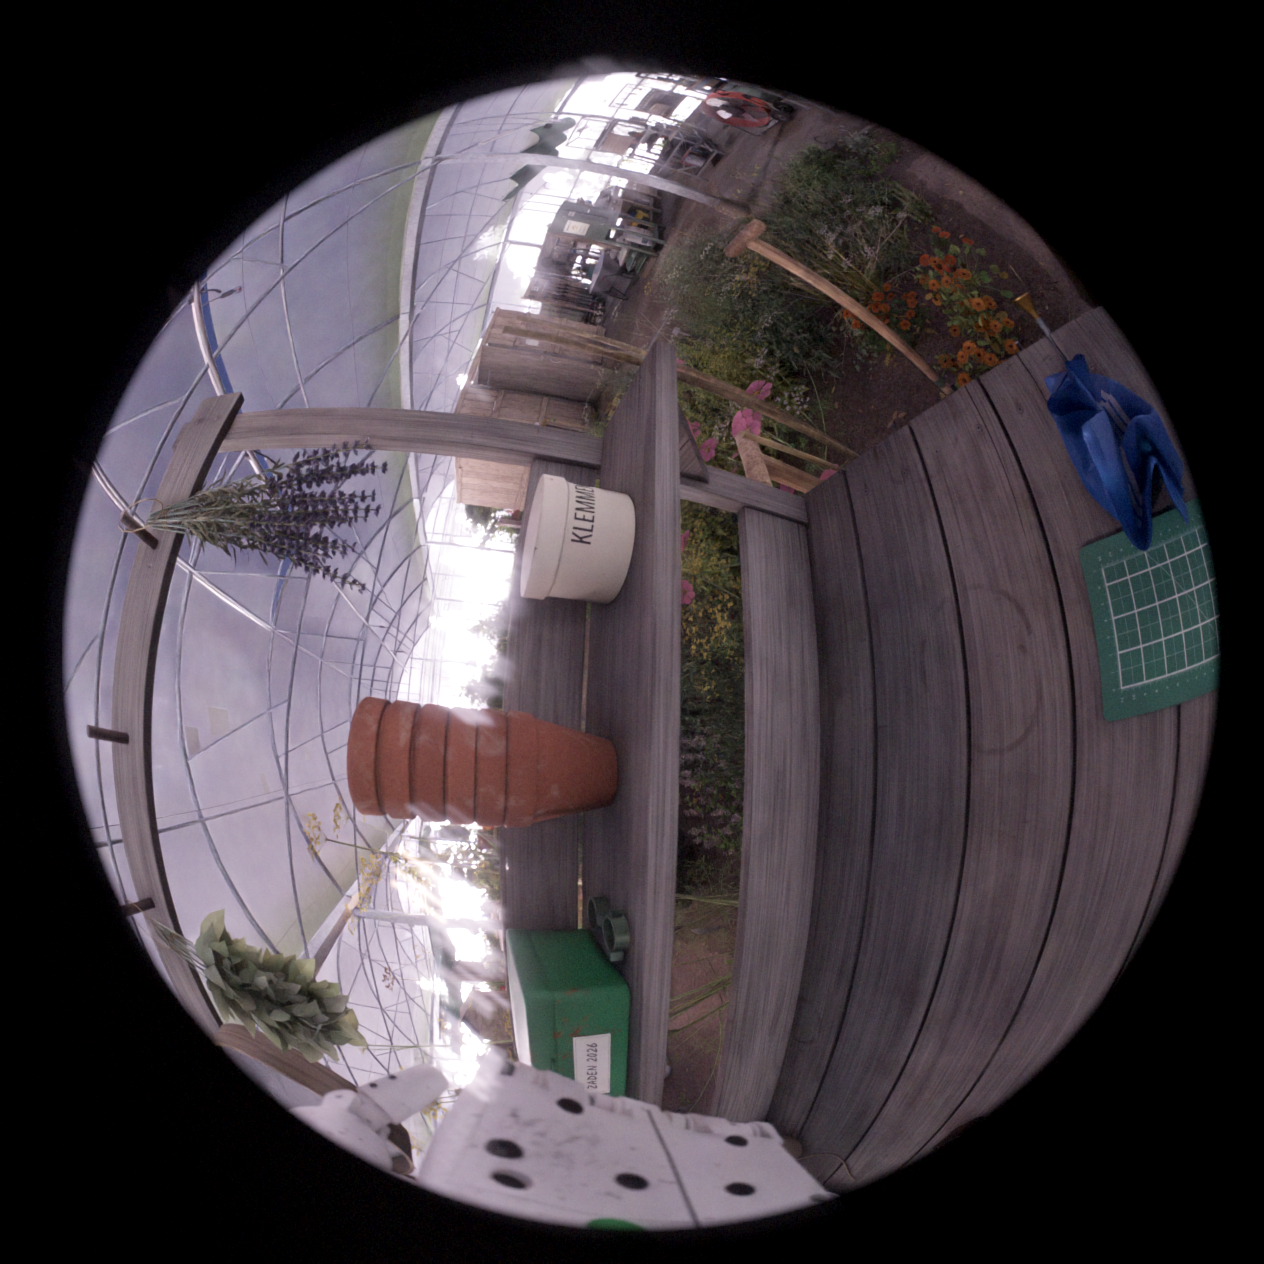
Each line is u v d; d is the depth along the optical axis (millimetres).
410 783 230
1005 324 580
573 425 5902
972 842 276
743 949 402
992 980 197
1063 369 170
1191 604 85
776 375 1686
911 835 342
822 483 514
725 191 2412
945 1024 216
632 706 279
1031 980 163
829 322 1474
